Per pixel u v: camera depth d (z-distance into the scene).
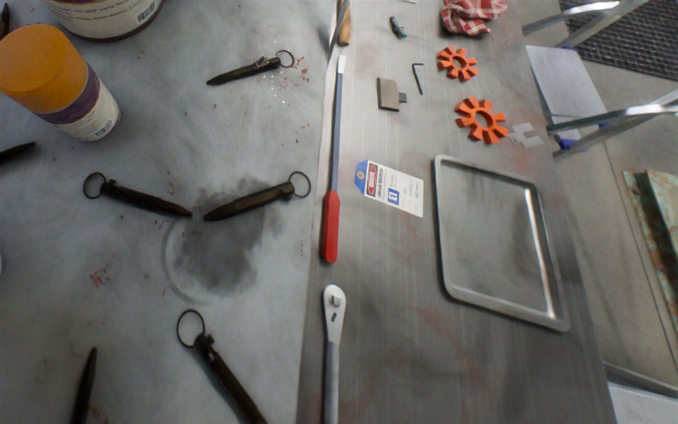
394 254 0.655
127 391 0.311
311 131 0.434
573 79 1.099
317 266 0.643
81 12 0.405
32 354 0.322
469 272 0.642
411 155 0.749
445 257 0.638
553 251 0.647
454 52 0.860
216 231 0.376
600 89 1.755
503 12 0.888
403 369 0.573
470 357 0.583
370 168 0.732
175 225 0.378
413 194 0.709
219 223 0.380
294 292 0.350
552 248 0.650
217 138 0.427
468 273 0.641
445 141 0.766
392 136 0.769
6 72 0.255
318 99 0.456
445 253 0.641
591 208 1.473
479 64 0.866
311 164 0.414
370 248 0.659
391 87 0.814
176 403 0.308
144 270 0.357
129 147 0.419
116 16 0.431
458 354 0.584
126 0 0.412
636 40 1.927
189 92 0.456
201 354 0.317
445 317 0.609
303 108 0.449
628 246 1.404
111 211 0.384
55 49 0.266
